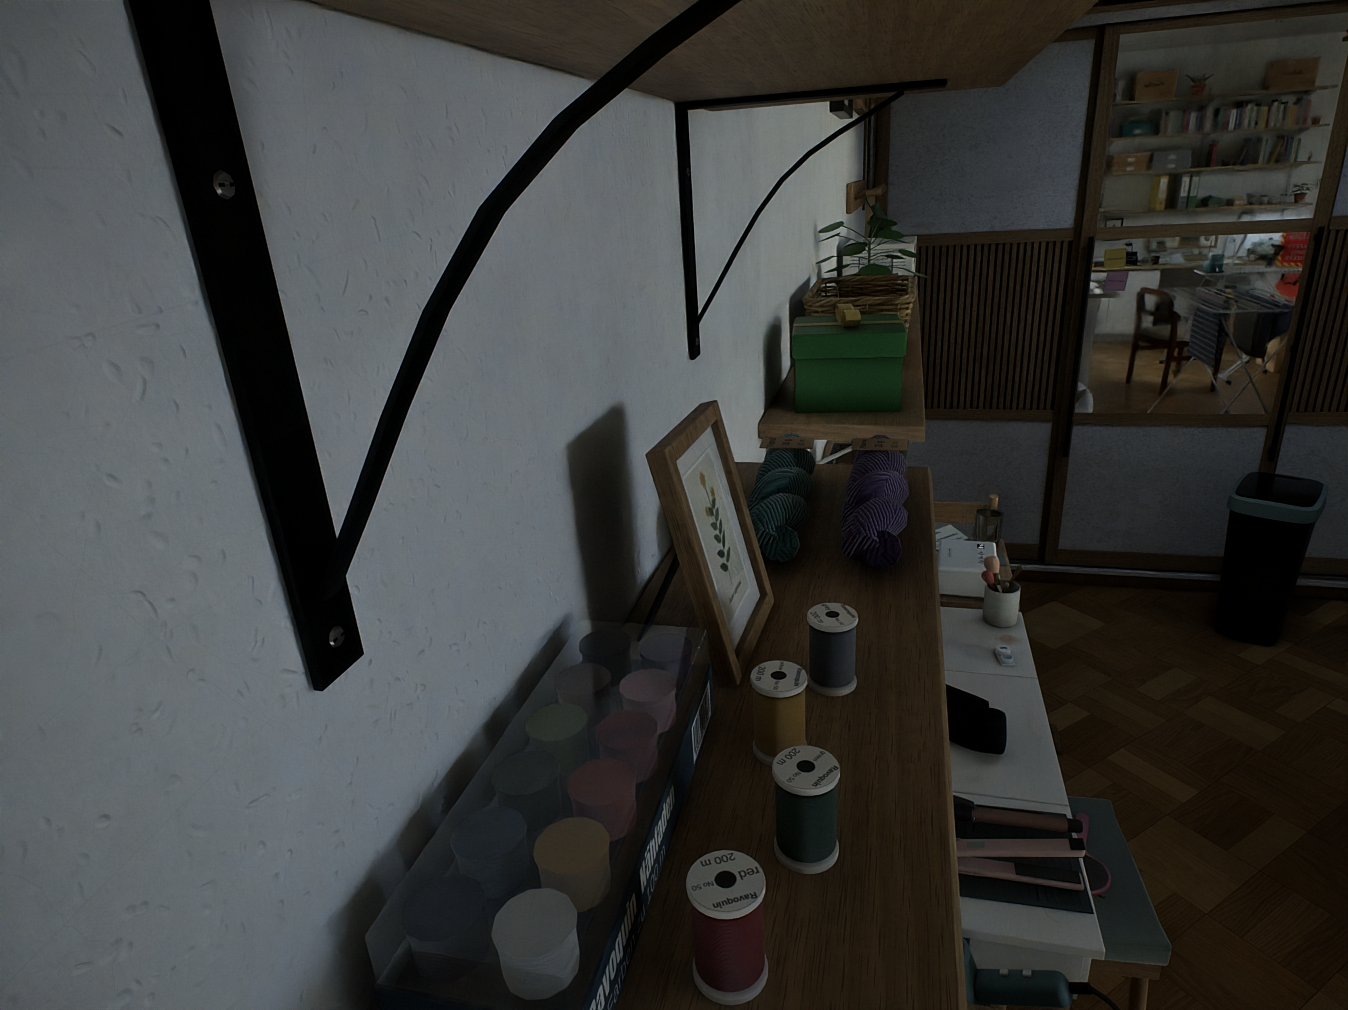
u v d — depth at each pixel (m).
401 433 0.290
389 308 0.280
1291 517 2.930
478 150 0.334
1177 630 3.310
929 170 3.278
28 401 0.166
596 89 0.169
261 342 0.219
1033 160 3.175
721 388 0.801
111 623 0.185
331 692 0.259
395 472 0.287
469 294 0.331
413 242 0.292
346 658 0.258
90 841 0.182
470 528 0.339
